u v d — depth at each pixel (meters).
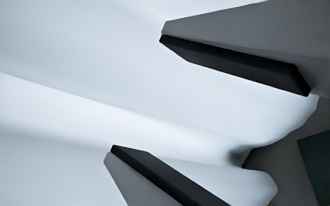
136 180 0.058
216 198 0.060
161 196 0.052
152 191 0.054
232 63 0.055
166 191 0.055
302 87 0.051
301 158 0.451
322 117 0.446
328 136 0.406
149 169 0.059
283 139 0.474
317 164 0.407
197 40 0.058
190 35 0.058
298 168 0.450
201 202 0.052
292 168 0.456
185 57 0.070
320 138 0.412
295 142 0.462
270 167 0.476
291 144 0.465
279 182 0.463
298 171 0.449
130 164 0.062
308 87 0.054
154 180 0.057
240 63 0.052
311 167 0.411
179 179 0.062
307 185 0.437
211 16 0.056
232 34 0.051
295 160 0.456
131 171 0.060
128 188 0.059
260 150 0.493
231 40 0.051
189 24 0.059
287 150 0.466
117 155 0.065
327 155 0.402
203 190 0.062
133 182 0.058
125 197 0.059
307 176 0.440
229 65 0.058
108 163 0.066
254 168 0.492
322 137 0.411
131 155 0.064
